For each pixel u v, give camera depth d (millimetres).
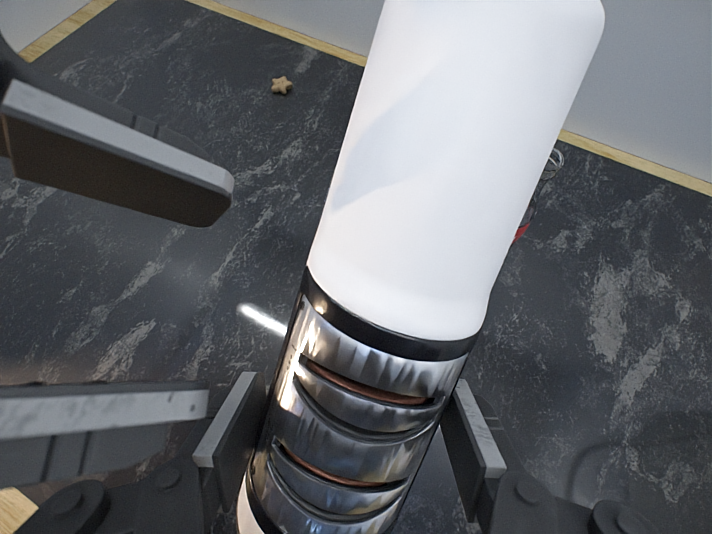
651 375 334
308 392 87
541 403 324
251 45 531
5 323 355
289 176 431
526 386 330
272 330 352
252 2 543
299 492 91
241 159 442
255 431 106
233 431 88
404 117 73
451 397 103
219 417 90
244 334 351
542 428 315
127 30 546
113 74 505
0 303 364
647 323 355
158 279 375
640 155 443
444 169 72
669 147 418
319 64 514
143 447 53
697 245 391
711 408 322
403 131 73
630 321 356
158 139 67
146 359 341
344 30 504
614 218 406
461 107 69
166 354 343
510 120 70
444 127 70
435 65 69
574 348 345
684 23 319
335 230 85
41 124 50
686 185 428
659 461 305
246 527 103
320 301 84
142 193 69
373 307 78
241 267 381
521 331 352
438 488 297
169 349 344
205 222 82
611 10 337
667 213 409
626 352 343
